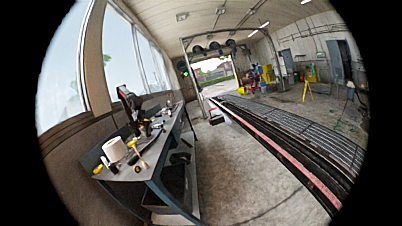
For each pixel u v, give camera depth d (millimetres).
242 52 7874
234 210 684
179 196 777
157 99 2429
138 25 1826
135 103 490
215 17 3028
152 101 2092
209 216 687
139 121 526
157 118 1257
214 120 2735
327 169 421
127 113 687
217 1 1998
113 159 426
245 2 2026
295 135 1239
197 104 6356
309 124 1289
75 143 308
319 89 2207
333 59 1557
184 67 5460
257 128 1905
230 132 2187
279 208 489
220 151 1698
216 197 903
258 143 1536
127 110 690
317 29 1606
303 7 1137
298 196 471
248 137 1796
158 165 416
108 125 750
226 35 5220
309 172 541
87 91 523
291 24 3107
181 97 6961
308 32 2324
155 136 637
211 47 5396
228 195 885
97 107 634
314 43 2353
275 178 836
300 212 299
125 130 837
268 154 1227
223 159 1488
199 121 3430
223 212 698
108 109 791
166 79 4534
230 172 1203
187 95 8386
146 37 2552
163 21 2458
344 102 875
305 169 605
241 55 7986
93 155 378
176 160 1228
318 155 643
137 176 304
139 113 475
